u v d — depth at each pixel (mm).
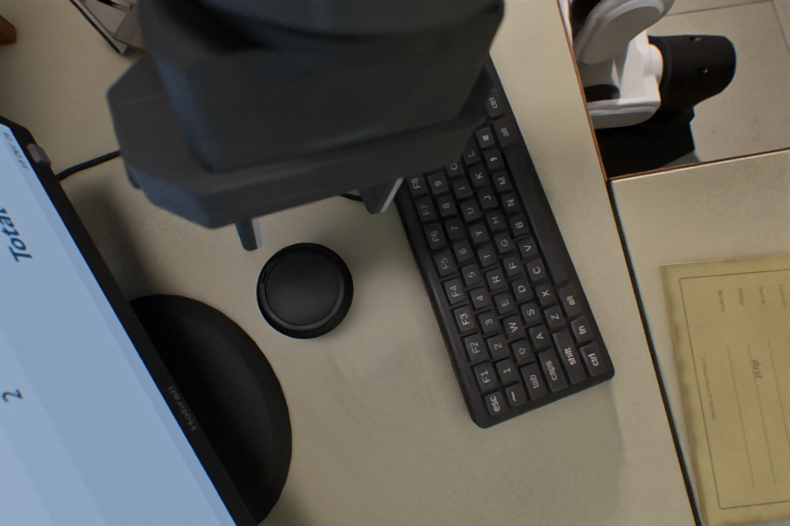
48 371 191
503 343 373
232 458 356
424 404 386
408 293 399
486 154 400
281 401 375
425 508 374
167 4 88
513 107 431
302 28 70
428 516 373
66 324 218
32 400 176
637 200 423
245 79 93
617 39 650
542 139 427
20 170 259
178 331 370
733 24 1326
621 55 974
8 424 161
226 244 397
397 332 394
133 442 213
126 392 229
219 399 361
